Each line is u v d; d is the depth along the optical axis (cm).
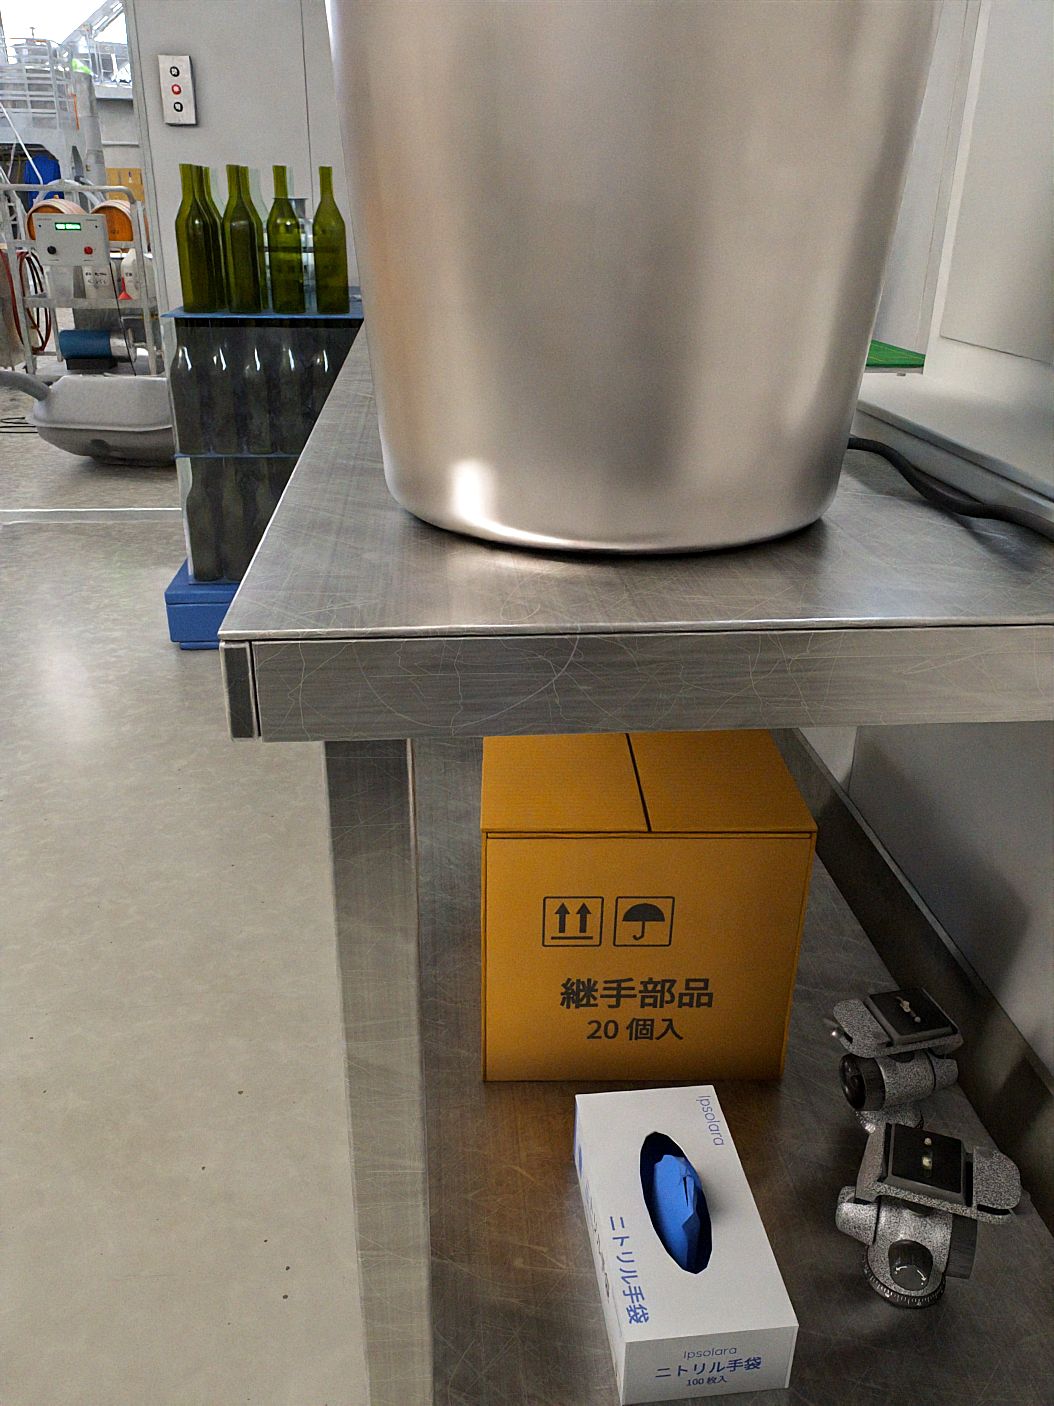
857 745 157.0
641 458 46.3
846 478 64.7
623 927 104.4
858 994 124.9
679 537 48.3
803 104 41.0
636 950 105.5
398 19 41.9
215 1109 134.9
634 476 46.6
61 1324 108.8
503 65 40.3
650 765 111.1
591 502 47.3
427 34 41.3
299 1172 126.3
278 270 309.2
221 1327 108.8
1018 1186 84.6
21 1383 103.3
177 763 217.9
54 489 422.7
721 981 107.3
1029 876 112.4
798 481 49.9
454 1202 98.0
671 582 46.1
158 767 216.3
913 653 43.1
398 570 47.1
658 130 40.3
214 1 323.1
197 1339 107.6
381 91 44.0
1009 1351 85.9
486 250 43.7
